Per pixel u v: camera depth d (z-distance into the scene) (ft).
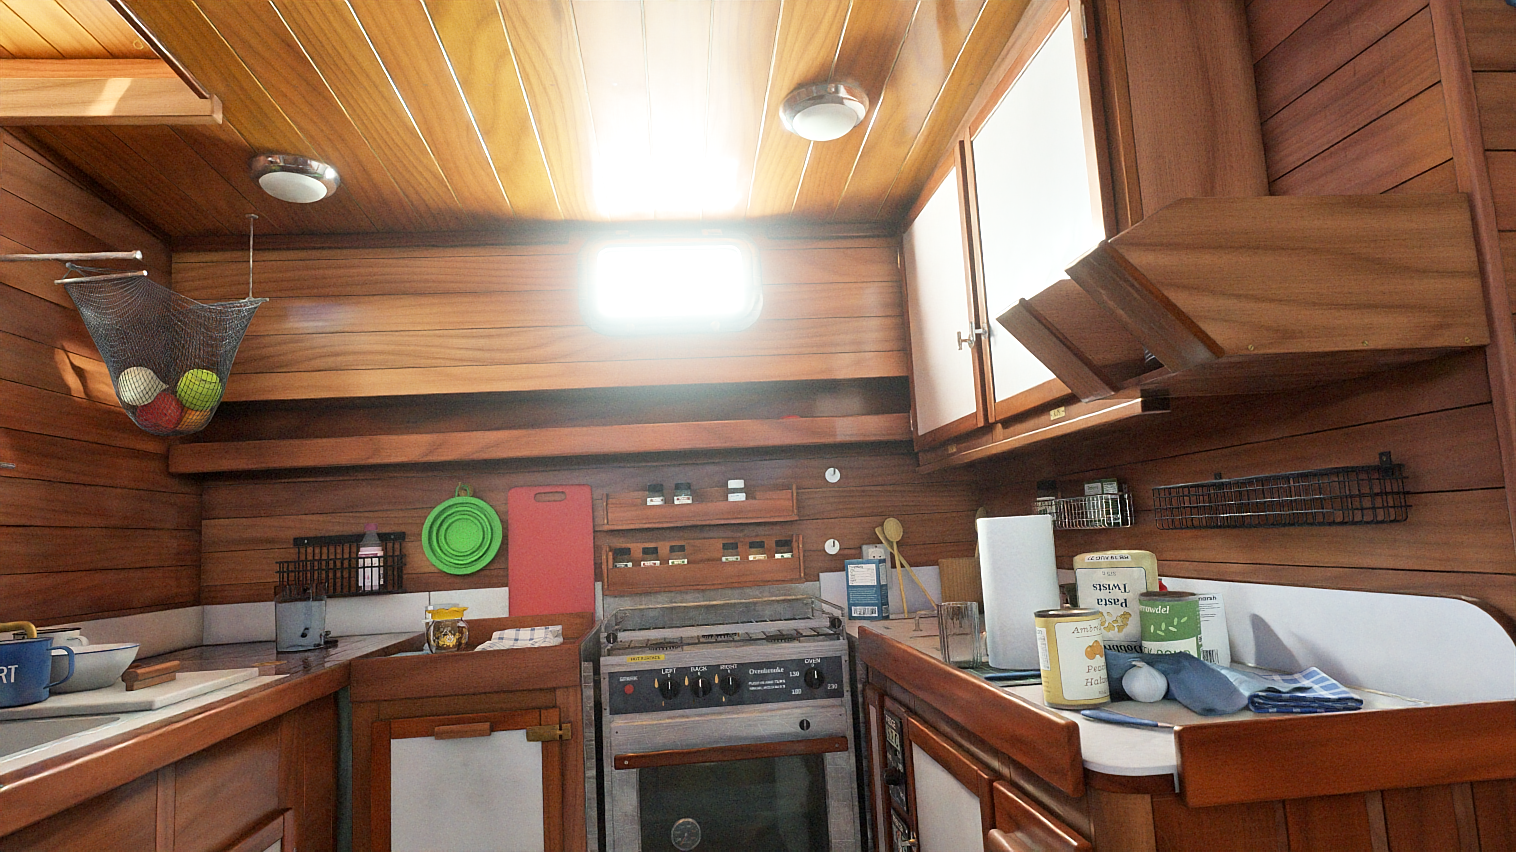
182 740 3.691
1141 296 2.903
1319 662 3.782
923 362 7.071
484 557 7.430
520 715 5.628
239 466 6.968
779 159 6.470
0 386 5.236
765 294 7.562
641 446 7.295
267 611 7.312
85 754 3.125
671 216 7.306
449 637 6.284
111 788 3.231
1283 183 3.943
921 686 4.390
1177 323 2.873
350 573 7.448
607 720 5.835
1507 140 3.053
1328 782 2.626
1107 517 5.301
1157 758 2.725
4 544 5.215
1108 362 3.799
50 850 3.025
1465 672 3.079
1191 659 3.415
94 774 3.134
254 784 4.468
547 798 5.580
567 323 7.365
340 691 6.071
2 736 3.857
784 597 7.420
